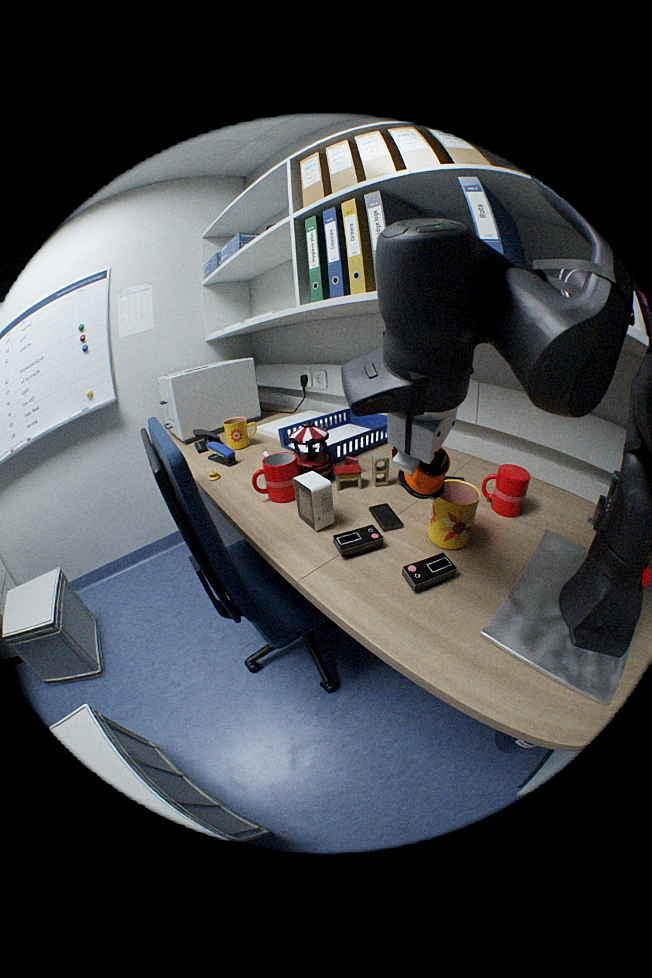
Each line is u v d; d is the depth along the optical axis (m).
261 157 0.688
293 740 0.682
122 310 1.006
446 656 0.301
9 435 0.697
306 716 0.779
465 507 0.434
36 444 0.883
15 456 0.772
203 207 0.945
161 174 0.471
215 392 1.143
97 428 1.160
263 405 1.641
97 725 0.298
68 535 1.150
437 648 0.315
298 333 1.276
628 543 0.178
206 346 1.441
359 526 0.574
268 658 1.023
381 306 0.196
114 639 0.995
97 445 1.187
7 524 0.764
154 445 0.555
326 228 0.553
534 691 0.205
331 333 1.119
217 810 0.272
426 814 0.279
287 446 0.962
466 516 0.444
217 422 1.198
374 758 0.592
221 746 0.623
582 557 0.372
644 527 0.151
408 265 0.143
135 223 0.725
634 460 0.185
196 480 0.818
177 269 1.103
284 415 1.380
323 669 0.893
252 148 0.535
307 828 0.278
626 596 0.174
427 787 0.420
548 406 0.155
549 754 0.274
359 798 0.428
